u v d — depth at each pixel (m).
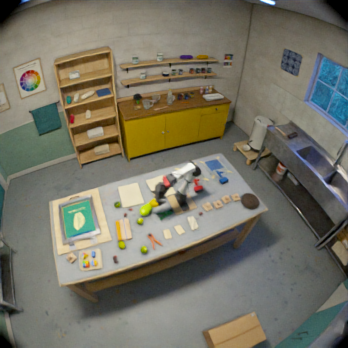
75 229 1.637
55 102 2.649
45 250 2.311
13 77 2.044
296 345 1.168
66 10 1.771
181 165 2.261
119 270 1.459
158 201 1.582
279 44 2.613
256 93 3.622
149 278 2.227
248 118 4.100
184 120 3.380
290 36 2.331
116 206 1.810
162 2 2.233
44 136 2.986
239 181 2.138
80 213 1.754
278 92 3.098
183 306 2.007
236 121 4.511
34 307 1.735
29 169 3.227
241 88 3.965
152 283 2.186
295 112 2.912
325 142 2.524
